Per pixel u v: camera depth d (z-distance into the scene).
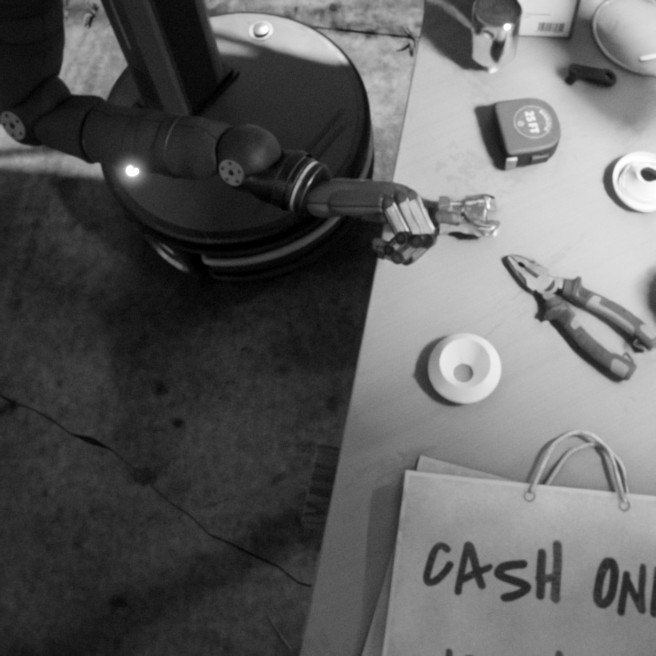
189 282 1.928
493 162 1.088
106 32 2.177
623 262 1.034
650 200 1.034
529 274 1.021
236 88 1.777
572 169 1.079
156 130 1.009
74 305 1.927
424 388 0.998
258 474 1.778
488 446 0.971
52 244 1.982
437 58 1.146
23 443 1.829
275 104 1.758
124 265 1.952
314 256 1.820
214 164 0.980
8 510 1.782
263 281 1.874
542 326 1.014
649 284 1.022
